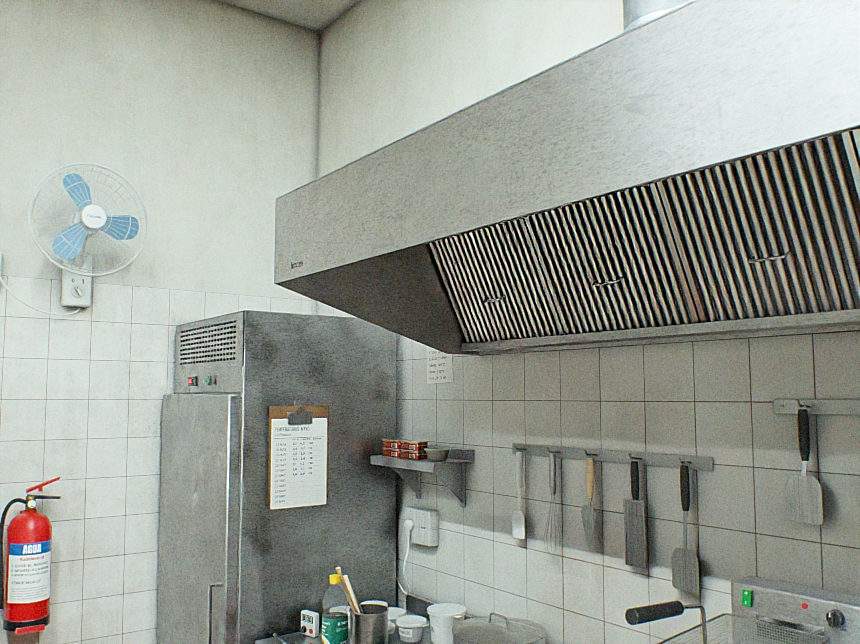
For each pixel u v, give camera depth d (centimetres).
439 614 234.5
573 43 224.8
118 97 300.3
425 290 239.8
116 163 298.0
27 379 273.1
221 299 319.9
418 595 271.7
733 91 98.5
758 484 170.6
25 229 276.4
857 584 151.9
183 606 268.4
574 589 212.9
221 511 244.2
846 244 145.6
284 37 347.4
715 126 100.4
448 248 234.8
